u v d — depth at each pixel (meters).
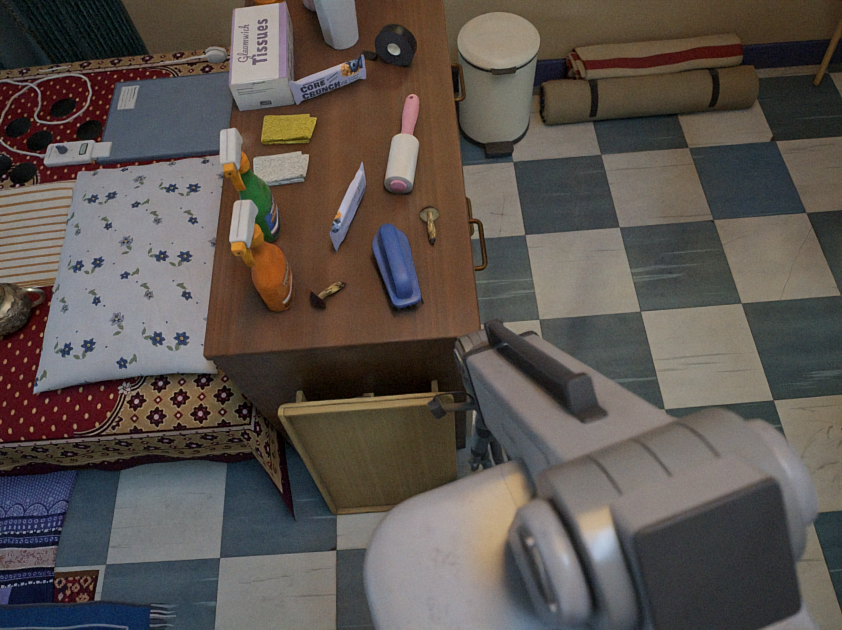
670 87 2.073
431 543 0.541
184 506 1.640
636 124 2.166
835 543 1.509
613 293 1.864
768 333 1.777
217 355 1.015
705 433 0.400
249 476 1.669
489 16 1.907
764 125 2.135
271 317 1.040
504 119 2.023
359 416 1.195
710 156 2.084
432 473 1.443
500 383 0.622
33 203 1.594
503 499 0.555
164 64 1.832
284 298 1.012
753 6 2.033
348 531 1.589
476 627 0.508
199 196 1.462
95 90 1.797
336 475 1.424
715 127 2.142
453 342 1.053
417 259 1.077
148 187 1.461
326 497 1.494
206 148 1.650
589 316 1.833
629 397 0.504
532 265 1.925
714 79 2.066
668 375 1.735
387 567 0.534
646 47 2.081
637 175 2.063
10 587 1.561
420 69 1.293
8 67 1.937
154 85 1.775
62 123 1.742
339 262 1.083
